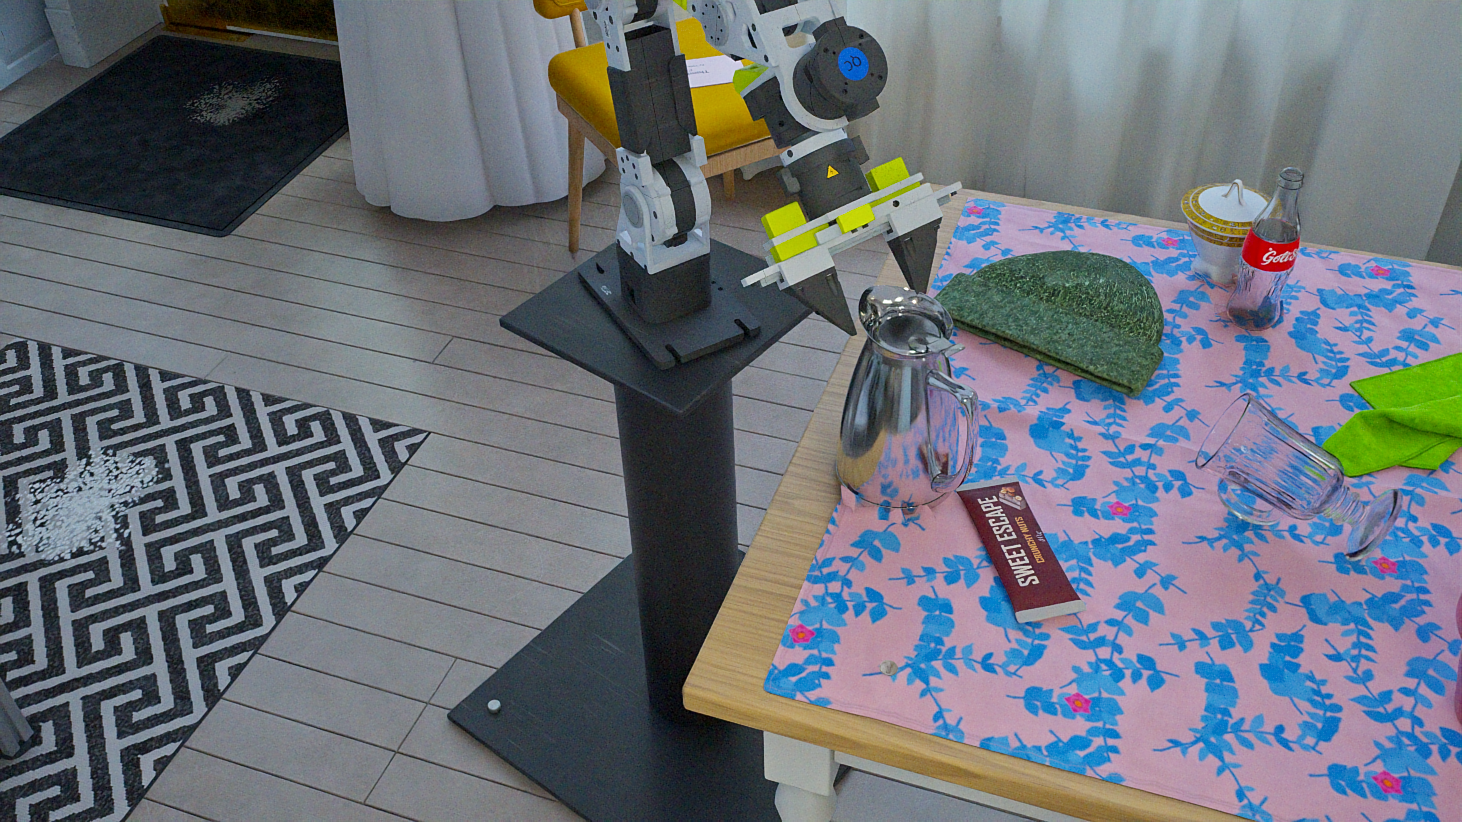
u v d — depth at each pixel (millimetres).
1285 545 1146
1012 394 1307
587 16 3356
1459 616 954
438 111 2779
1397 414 1234
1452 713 1012
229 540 2239
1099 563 1136
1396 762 980
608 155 2499
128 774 1893
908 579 1128
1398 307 1398
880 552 1152
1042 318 1362
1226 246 1389
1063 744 999
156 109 3410
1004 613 1097
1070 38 2607
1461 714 996
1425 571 1120
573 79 2510
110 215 3034
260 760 1912
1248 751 991
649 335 1456
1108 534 1161
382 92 2773
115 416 2492
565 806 1842
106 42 3649
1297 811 952
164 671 2032
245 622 2102
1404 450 1224
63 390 2553
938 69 2721
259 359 2621
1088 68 2603
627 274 1475
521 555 2204
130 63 3614
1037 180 2821
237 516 2282
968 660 1061
